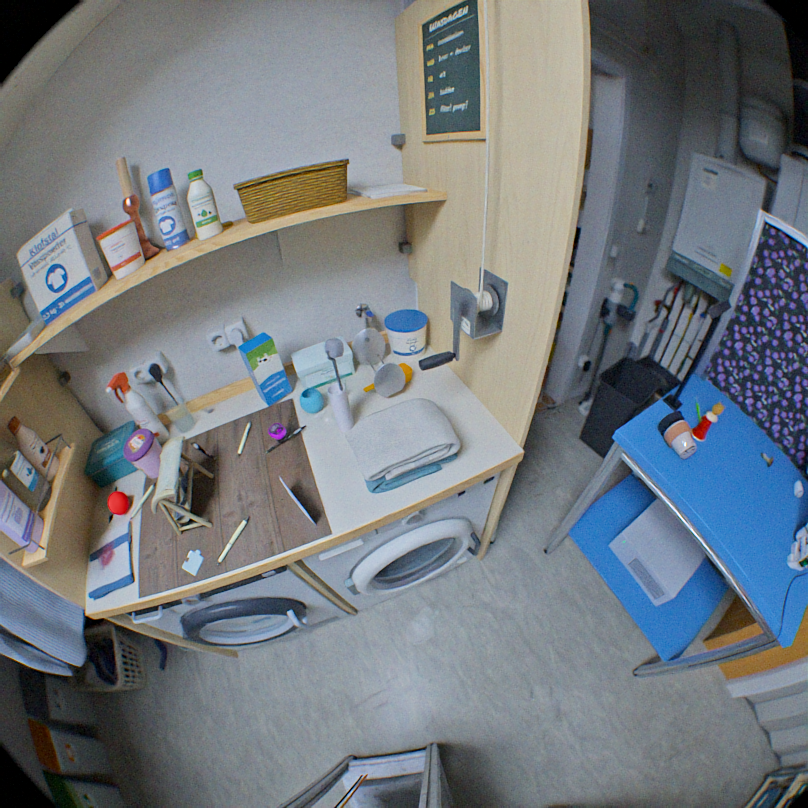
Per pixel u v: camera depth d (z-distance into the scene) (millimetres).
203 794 480
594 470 1741
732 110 536
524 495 1662
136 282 449
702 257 1139
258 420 865
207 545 591
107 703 647
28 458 357
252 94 458
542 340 570
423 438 671
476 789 671
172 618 656
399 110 643
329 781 515
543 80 284
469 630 1195
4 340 313
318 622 1140
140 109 320
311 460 765
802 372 544
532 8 192
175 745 641
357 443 696
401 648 1149
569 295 1688
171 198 466
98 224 449
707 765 417
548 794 602
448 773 738
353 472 738
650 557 1000
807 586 346
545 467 1781
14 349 313
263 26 316
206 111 431
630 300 1763
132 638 992
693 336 1500
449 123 507
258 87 451
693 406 855
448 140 548
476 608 1264
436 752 708
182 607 639
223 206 632
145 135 381
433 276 879
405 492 696
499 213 529
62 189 309
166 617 639
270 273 824
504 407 785
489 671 1058
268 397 877
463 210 624
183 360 841
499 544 1477
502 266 591
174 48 241
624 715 801
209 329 826
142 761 480
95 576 474
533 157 393
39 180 231
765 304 619
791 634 287
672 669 715
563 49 220
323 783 482
